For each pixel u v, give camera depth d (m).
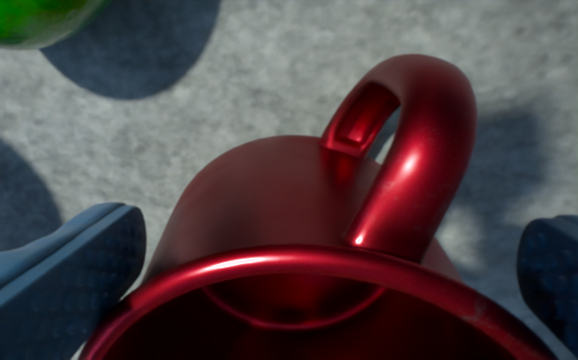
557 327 0.082
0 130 0.159
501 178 0.143
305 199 0.100
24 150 0.161
